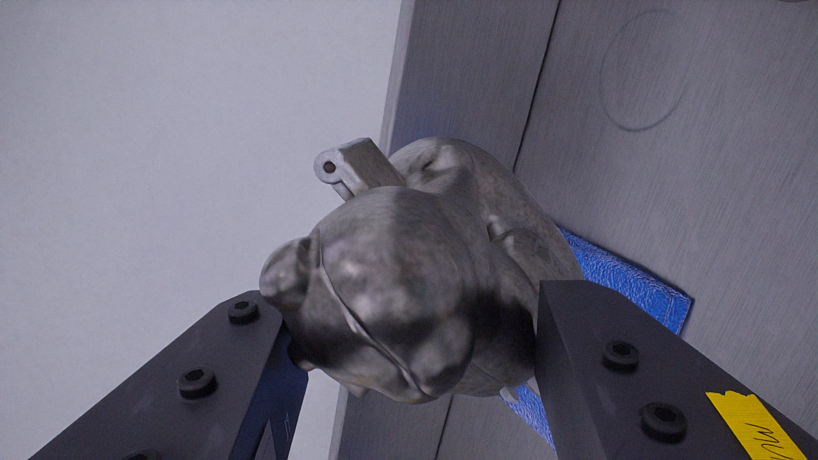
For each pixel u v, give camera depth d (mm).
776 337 289
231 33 369
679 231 338
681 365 95
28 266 387
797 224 279
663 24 345
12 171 357
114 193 387
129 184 388
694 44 327
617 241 382
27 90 341
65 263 396
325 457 592
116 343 439
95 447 85
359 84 419
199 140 393
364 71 416
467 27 406
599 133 394
